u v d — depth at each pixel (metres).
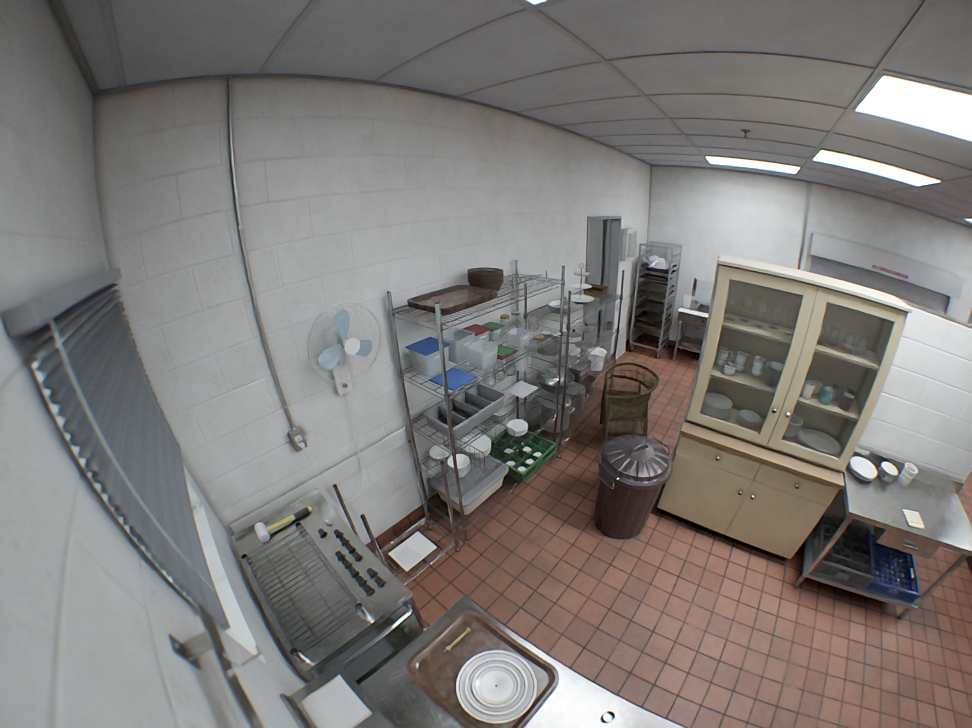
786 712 0.909
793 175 3.261
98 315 0.525
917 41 0.295
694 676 1.320
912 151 0.992
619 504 2.187
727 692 1.165
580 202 3.332
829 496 1.520
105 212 0.713
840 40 0.503
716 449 2.007
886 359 1.195
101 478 0.313
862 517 1.231
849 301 1.283
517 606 1.911
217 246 1.143
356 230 1.657
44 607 0.097
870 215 2.856
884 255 2.753
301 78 1.147
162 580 0.402
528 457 3.004
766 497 1.836
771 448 1.837
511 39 1.069
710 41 0.858
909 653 0.787
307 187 1.382
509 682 0.863
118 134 0.643
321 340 1.670
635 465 2.098
